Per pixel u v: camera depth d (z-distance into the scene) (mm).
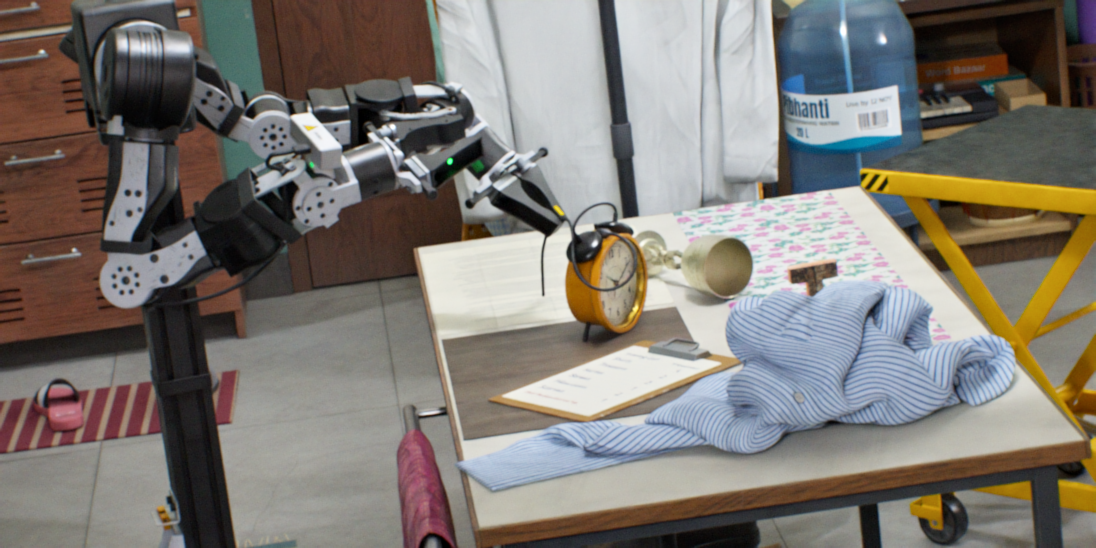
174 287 3443
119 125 3227
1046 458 3065
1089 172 4562
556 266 3986
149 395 6265
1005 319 4694
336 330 6604
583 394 3401
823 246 3921
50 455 5960
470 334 3720
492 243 4151
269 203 3268
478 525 3037
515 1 4306
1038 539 3123
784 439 3182
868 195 4160
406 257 6961
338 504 5458
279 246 3252
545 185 3665
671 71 4347
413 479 3479
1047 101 6511
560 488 3115
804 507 3084
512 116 4356
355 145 3636
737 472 3097
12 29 6395
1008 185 4563
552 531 3032
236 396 6203
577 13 4330
